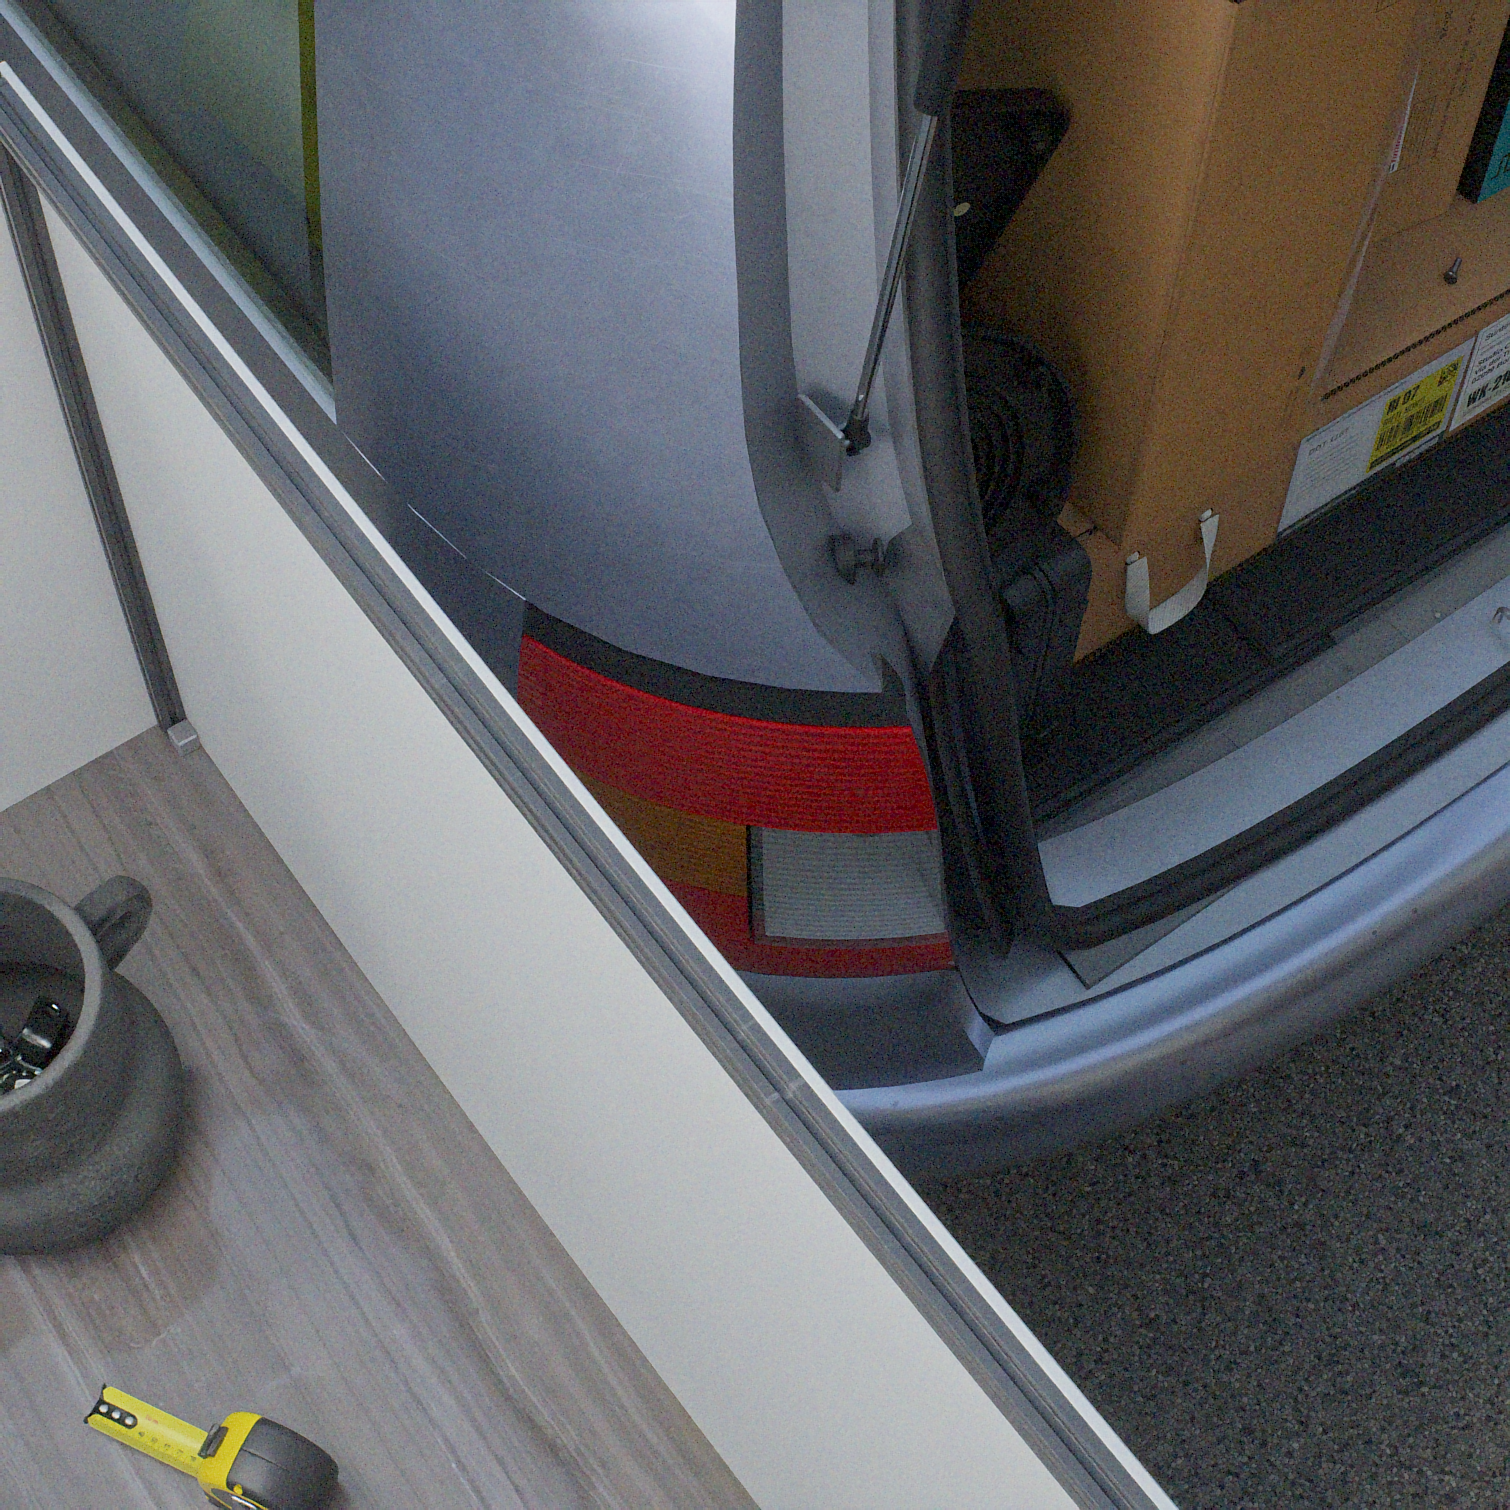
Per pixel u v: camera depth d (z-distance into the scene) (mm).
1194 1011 2010
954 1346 983
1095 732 2127
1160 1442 2397
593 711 1616
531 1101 1532
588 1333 1665
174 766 1902
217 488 1408
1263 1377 2436
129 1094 1621
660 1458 1618
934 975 1838
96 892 1628
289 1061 1768
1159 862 2046
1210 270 1720
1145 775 2105
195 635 1700
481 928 1401
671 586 1522
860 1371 1203
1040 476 1830
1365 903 2067
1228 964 2030
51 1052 1750
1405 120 2035
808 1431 1365
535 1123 1557
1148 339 1772
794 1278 1216
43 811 1875
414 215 1480
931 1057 1932
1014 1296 2478
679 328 1426
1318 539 2250
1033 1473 1049
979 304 1936
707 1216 1301
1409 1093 2615
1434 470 2304
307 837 1722
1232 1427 2407
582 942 1226
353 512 1187
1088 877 2033
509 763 1112
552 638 1594
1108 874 2037
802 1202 1133
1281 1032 2053
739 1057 1036
